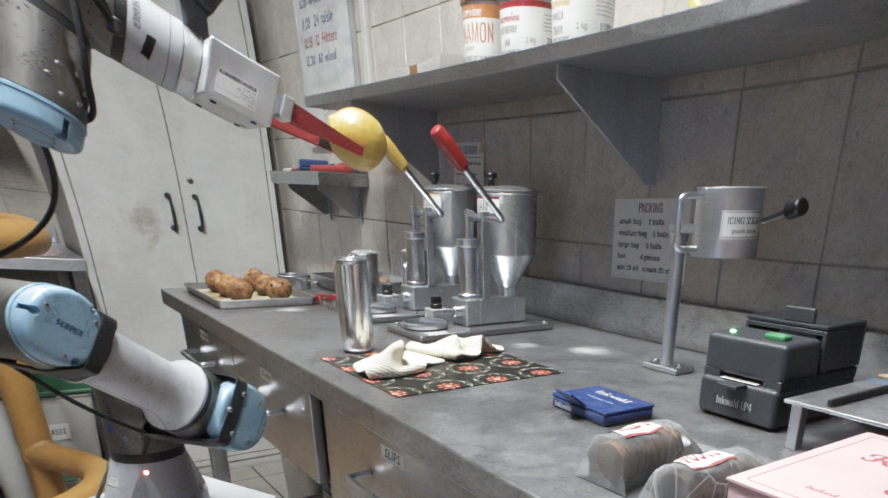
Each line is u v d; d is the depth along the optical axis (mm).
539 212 1690
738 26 920
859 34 989
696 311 1339
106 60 2566
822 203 1130
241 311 1651
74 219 2623
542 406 987
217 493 1089
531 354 1312
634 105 1298
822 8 852
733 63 1163
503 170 1769
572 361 1264
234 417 913
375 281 1812
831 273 1140
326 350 1289
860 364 1107
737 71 1204
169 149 2718
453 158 1284
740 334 918
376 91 1646
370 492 995
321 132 814
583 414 933
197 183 2798
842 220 1110
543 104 1602
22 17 682
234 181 2868
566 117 1551
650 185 1400
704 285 1343
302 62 2550
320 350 1287
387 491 1045
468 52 1452
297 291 1873
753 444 850
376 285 1817
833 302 1147
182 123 2719
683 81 1292
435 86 1477
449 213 1626
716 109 1249
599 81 1239
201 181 2804
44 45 687
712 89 1248
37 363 724
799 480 552
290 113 780
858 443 639
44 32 688
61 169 2571
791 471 570
